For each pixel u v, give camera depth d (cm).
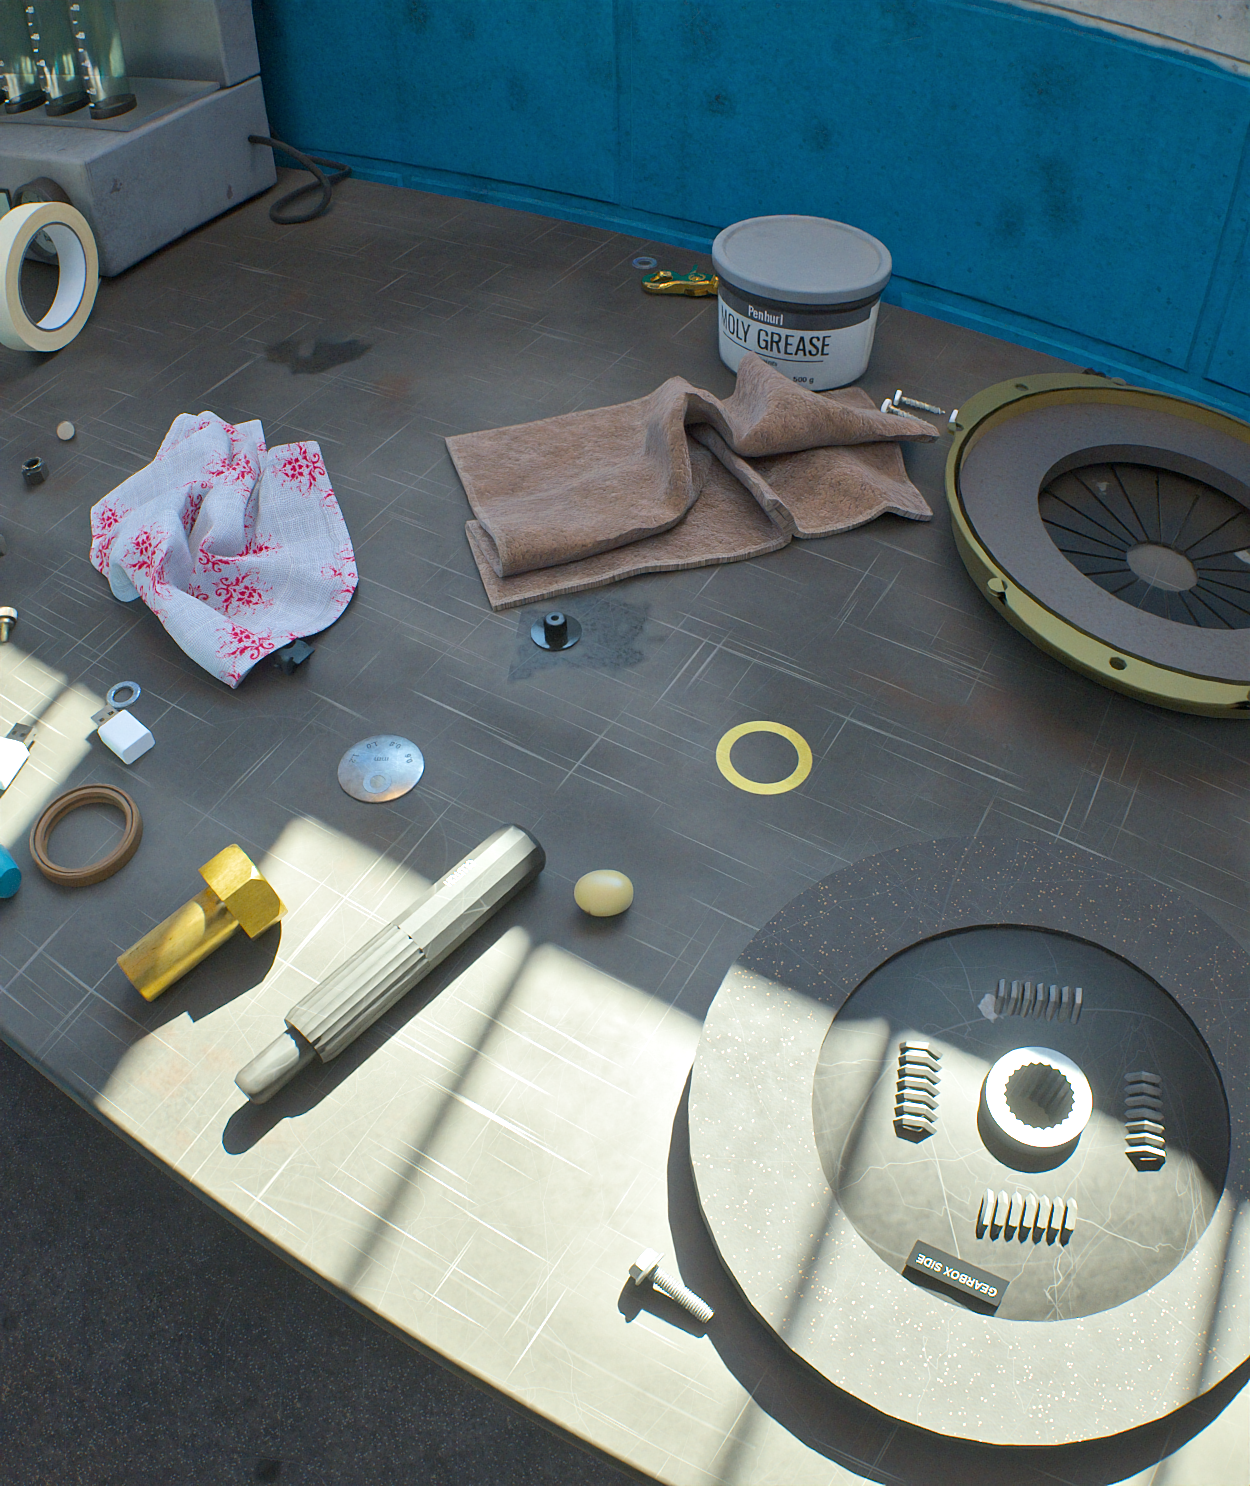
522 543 58.1
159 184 83.3
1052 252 73.2
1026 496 60.0
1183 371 73.9
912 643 56.8
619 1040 43.3
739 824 49.8
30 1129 131.0
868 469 63.9
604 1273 37.4
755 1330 36.0
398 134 94.0
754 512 62.8
